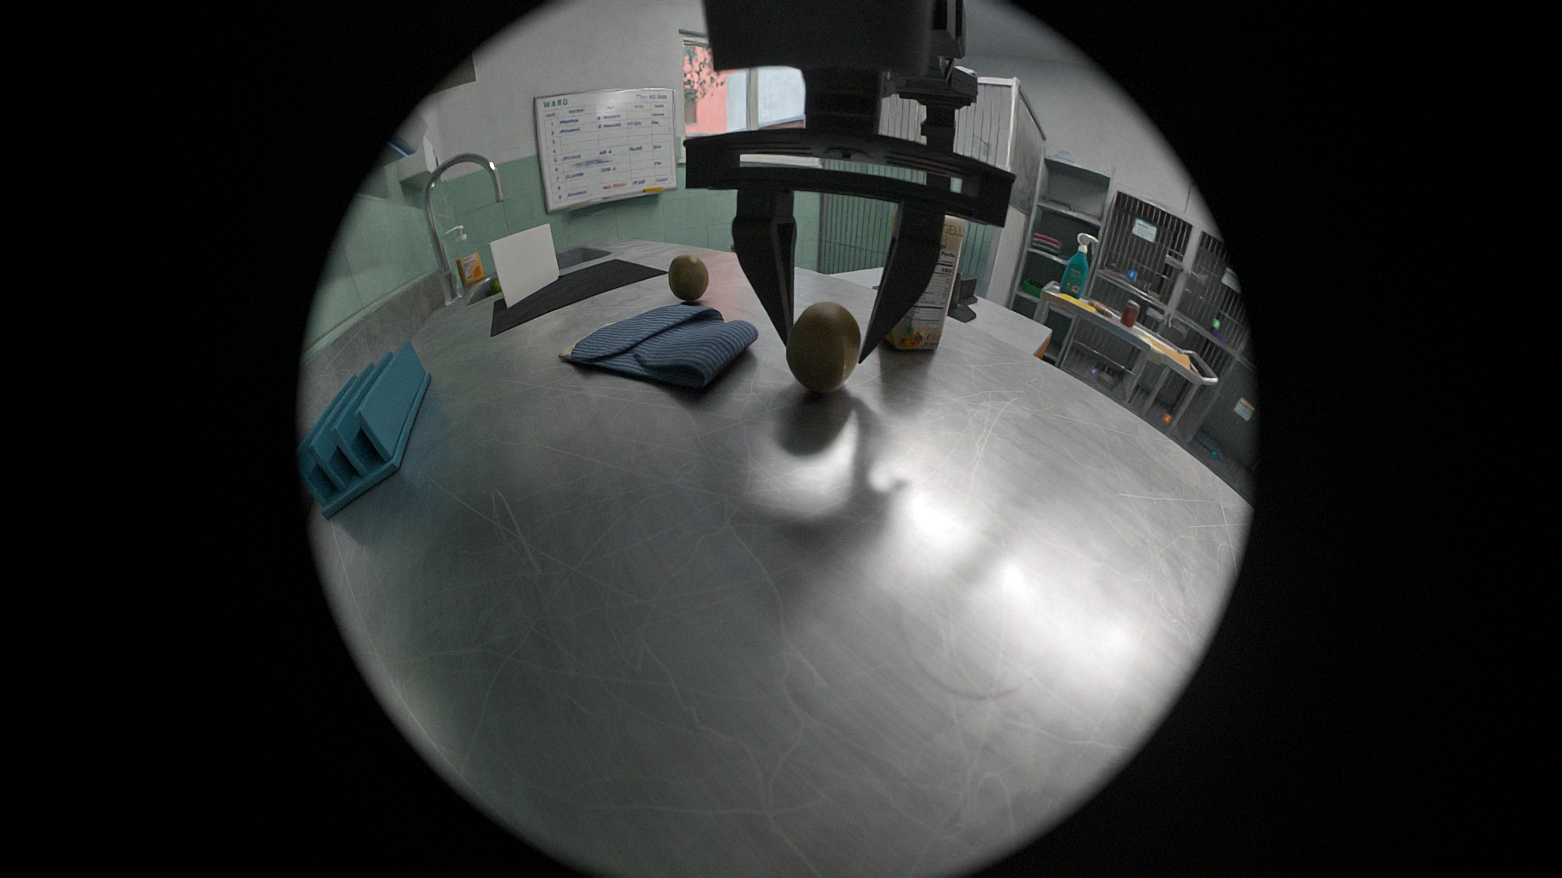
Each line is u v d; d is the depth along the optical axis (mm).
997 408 179
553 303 356
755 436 158
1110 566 91
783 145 118
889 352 229
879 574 104
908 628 88
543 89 797
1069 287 931
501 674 65
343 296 172
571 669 73
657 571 104
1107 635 70
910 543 113
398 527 97
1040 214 1899
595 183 1284
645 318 250
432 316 464
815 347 156
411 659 56
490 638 74
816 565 108
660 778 53
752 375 201
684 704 71
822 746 62
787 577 104
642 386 193
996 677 71
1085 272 857
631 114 1160
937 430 163
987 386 199
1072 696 58
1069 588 89
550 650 76
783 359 217
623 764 54
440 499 116
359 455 105
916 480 137
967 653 79
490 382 206
